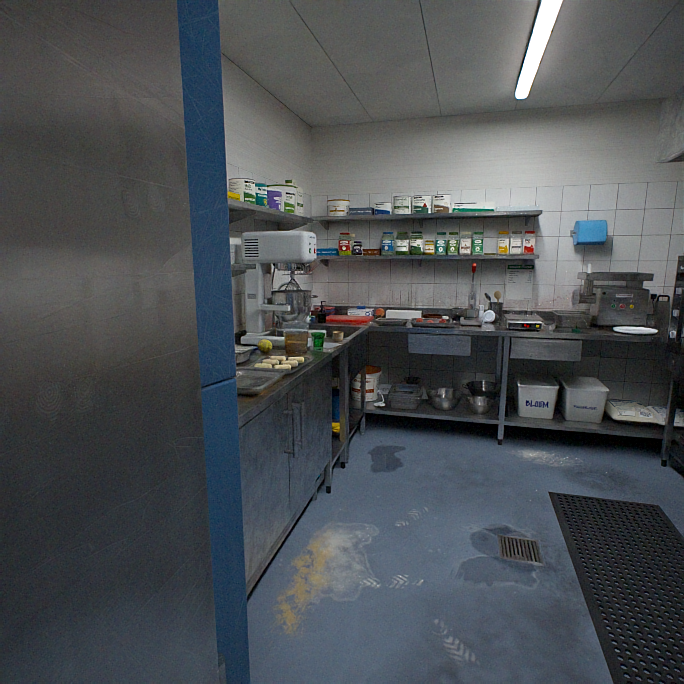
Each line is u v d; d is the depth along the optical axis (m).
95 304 0.162
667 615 1.834
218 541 0.327
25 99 0.133
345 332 3.616
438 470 3.108
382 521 2.510
